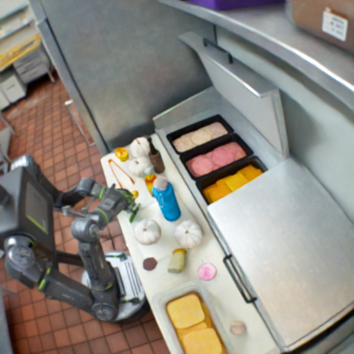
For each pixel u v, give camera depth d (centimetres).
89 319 168.3
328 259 70.3
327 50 35.7
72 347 154.8
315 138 84.7
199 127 136.4
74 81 106.8
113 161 127.5
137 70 114.3
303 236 77.5
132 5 88.6
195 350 67.6
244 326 74.4
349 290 62.3
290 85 84.4
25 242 68.7
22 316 172.9
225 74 95.4
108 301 72.3
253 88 67.4
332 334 66.7
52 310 175.0
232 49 109.9
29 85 451.6
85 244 66.7
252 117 102.0
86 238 64.8
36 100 394.6
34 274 64.9
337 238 72.5
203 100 133.7
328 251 71.6
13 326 166.8
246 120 122.0
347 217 77.3
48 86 418.3
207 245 95.7
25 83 383.1
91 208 230.7
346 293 62.3
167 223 104.2
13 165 88.8
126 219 108.6
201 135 133.2
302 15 37.4
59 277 70.4
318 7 32.5
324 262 70.4
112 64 106.7
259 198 90.2
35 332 163.3
